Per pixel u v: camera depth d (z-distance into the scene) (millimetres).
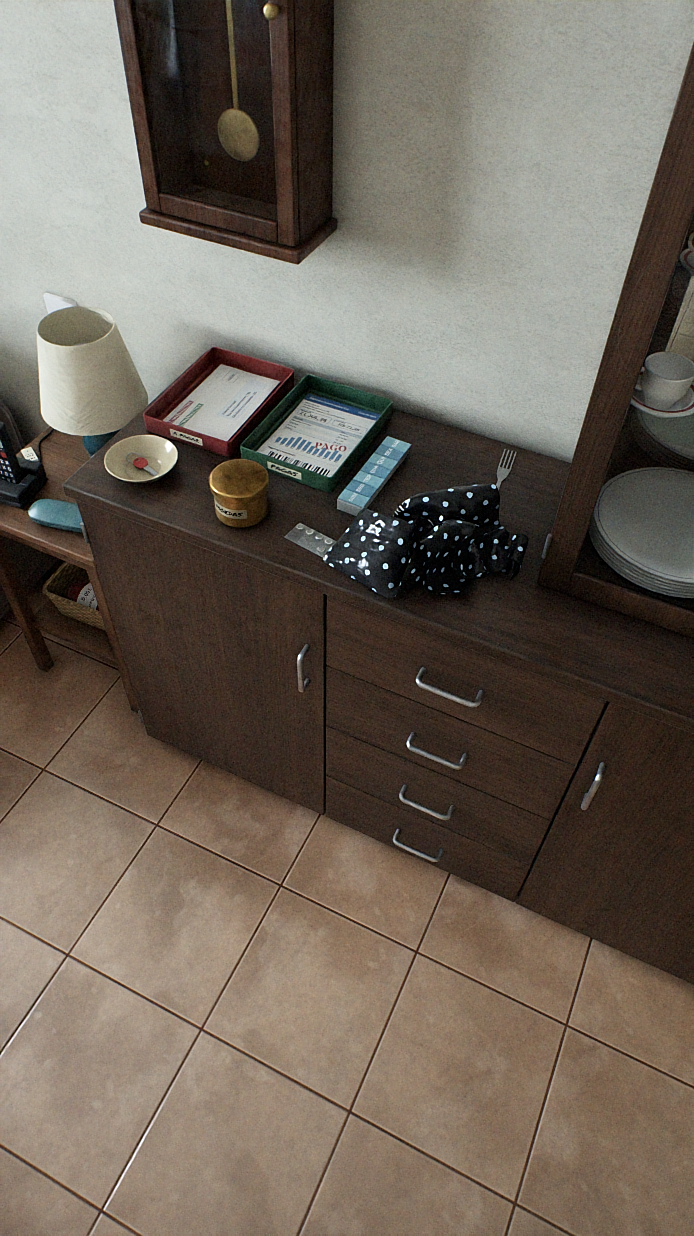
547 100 1079
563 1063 1597
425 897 1800
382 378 1503
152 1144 1496
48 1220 1421
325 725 1562
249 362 1559
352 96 1184
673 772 1197
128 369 1586
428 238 1281
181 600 1464
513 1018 1647
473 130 1144
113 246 1565
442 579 1237
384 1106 1543
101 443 1691
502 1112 1542
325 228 1300
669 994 1684
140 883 1804
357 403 1513
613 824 1357
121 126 1380
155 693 1776
